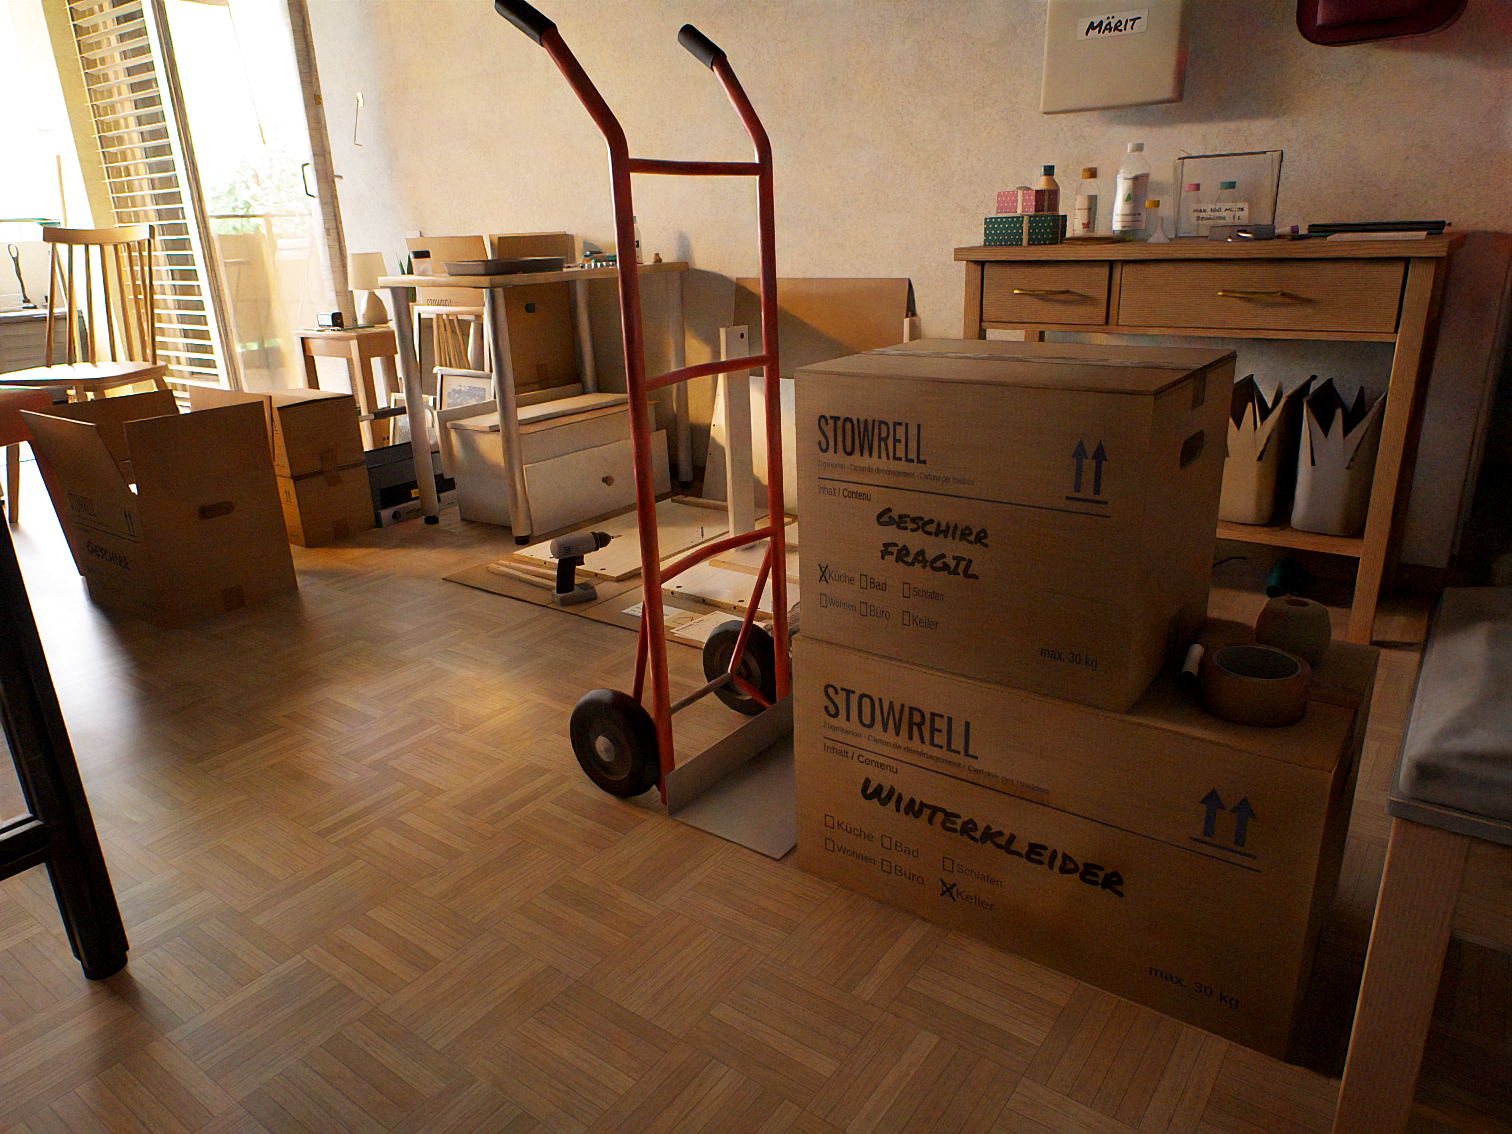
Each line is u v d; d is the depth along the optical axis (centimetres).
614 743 151.4
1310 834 95.4
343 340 369.7
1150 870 106.4
